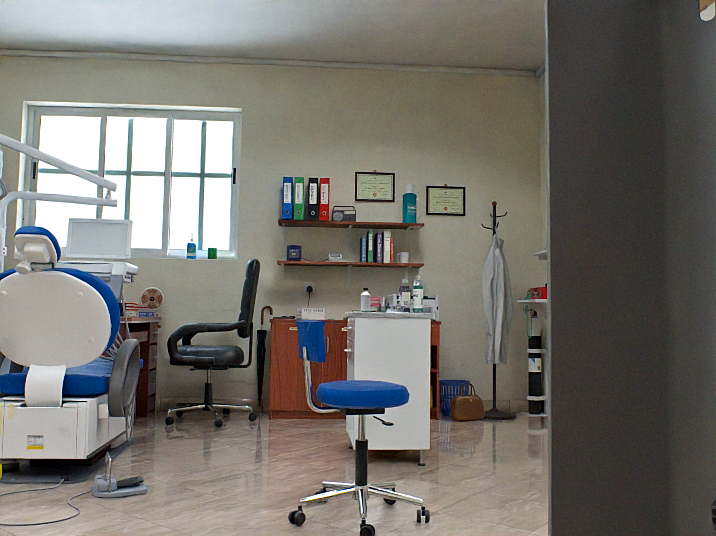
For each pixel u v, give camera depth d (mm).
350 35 5124
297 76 5659
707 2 2938
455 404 5039
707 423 478
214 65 5609
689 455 482
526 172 5758
